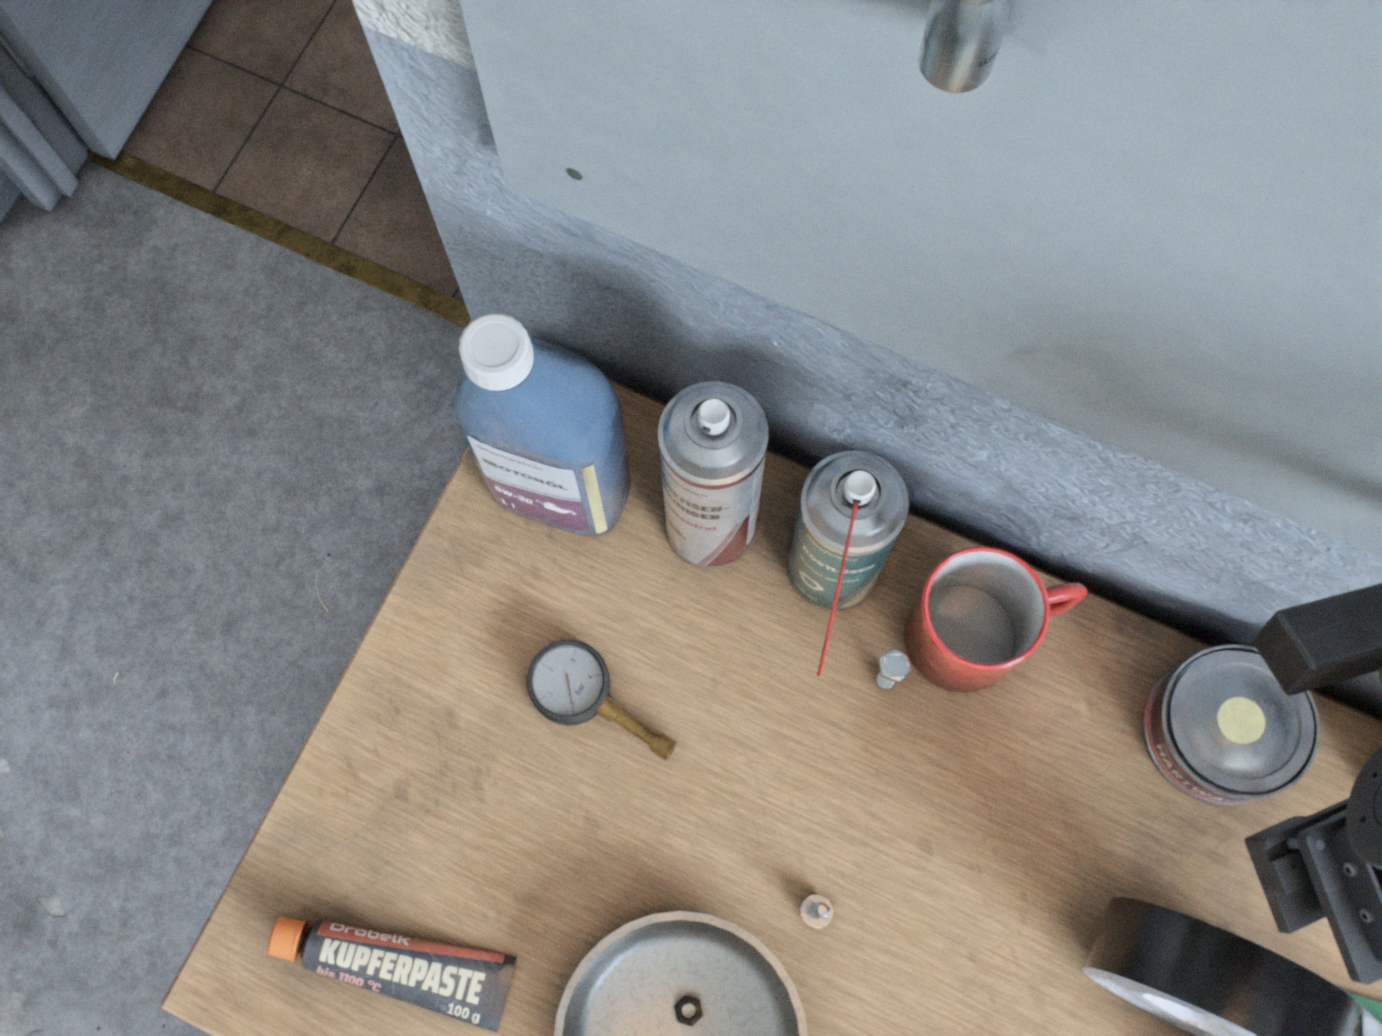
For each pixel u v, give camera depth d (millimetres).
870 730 985
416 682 1002
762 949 913
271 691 1916
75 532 1987
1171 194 551
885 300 735
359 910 958
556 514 989
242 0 2231
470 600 1018
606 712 975
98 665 1932
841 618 1008
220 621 1945
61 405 2042
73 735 1905
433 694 999
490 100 733
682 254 794
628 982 932
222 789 1880
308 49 2203
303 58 2198
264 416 2030
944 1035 927
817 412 973
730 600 1013
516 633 1010
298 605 1949
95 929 1832
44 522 1992
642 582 1019
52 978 1816
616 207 779
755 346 919
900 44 543
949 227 644
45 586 1966
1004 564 937
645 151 708
